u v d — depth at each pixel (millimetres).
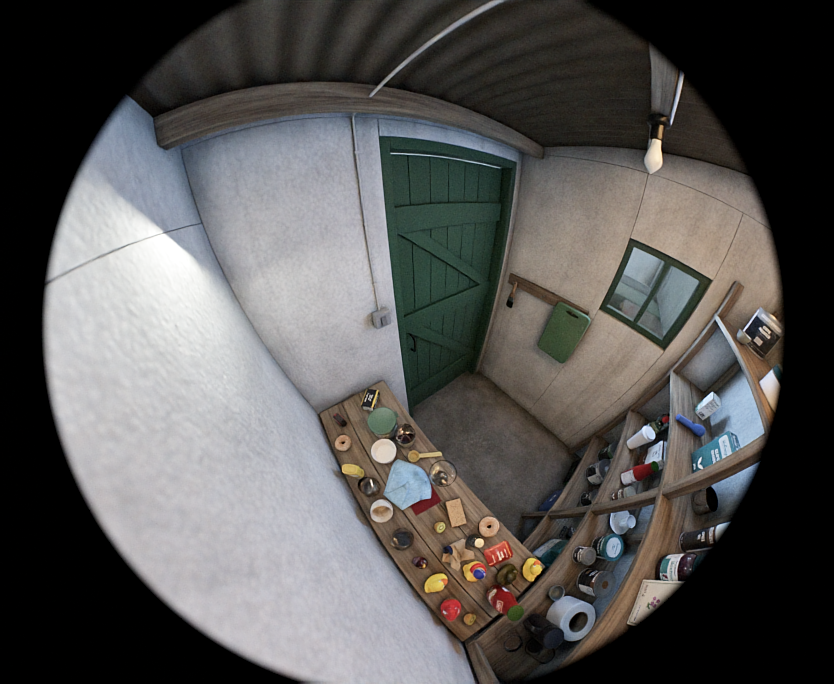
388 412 866
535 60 162
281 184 414
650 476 455
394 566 436
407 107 358
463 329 1601
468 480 1296
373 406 972
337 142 428
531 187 920
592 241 776
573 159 638
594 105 242
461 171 801
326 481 522
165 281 176
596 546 324
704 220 244
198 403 186
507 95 338
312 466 497
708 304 327
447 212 873
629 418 741
